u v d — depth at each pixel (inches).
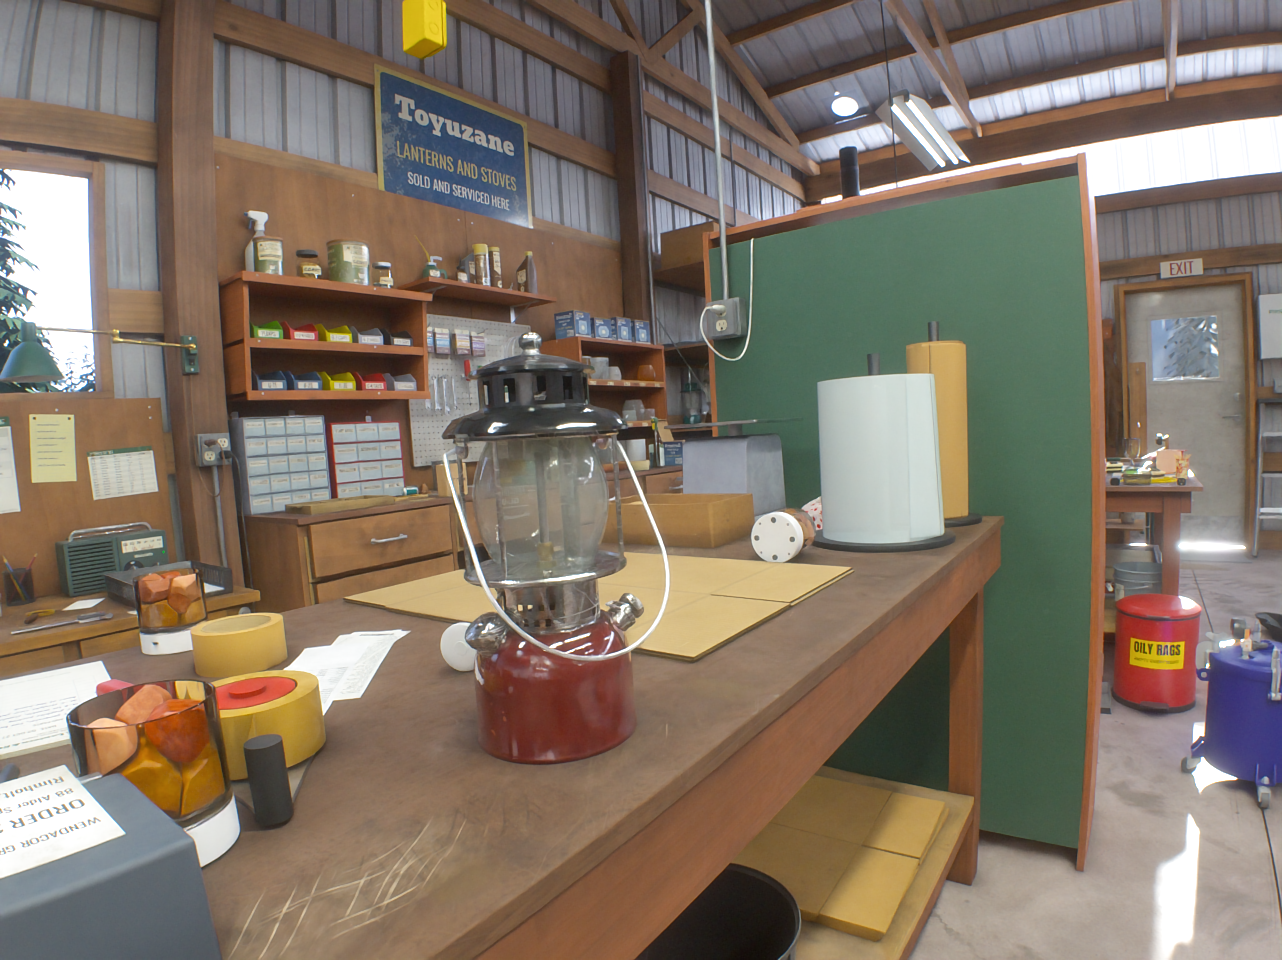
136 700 15.73
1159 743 85.74
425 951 12.39
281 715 19.71
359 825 16.99
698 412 198.13
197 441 85.25
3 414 72.04
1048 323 60.48
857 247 69.75
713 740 20.99
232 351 90.13
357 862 15.36
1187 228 195.50
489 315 133.09
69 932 9.31
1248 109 174.11
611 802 17.73
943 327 65.82
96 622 61.75
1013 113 216.89
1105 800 74.38
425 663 30.01
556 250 148.01
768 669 26.85
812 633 31.09
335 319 106.94
